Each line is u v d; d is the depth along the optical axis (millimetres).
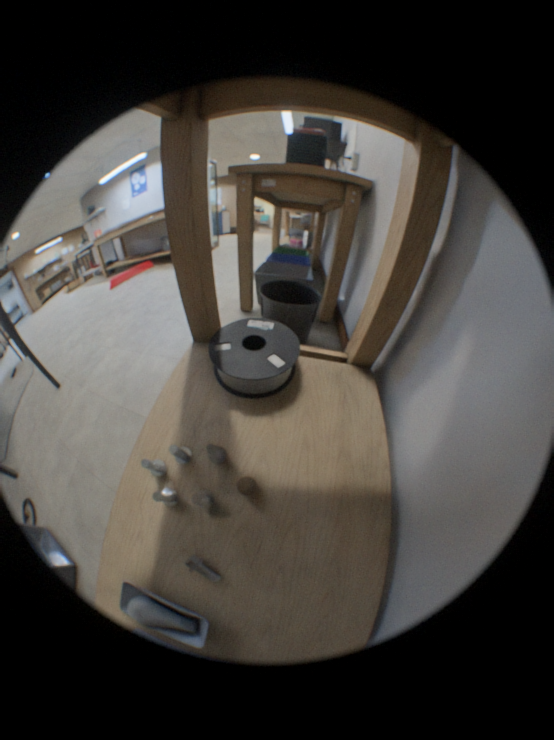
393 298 271
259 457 274
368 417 328
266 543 175
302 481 247
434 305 221
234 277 1407
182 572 121
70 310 1280
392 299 273
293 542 176
